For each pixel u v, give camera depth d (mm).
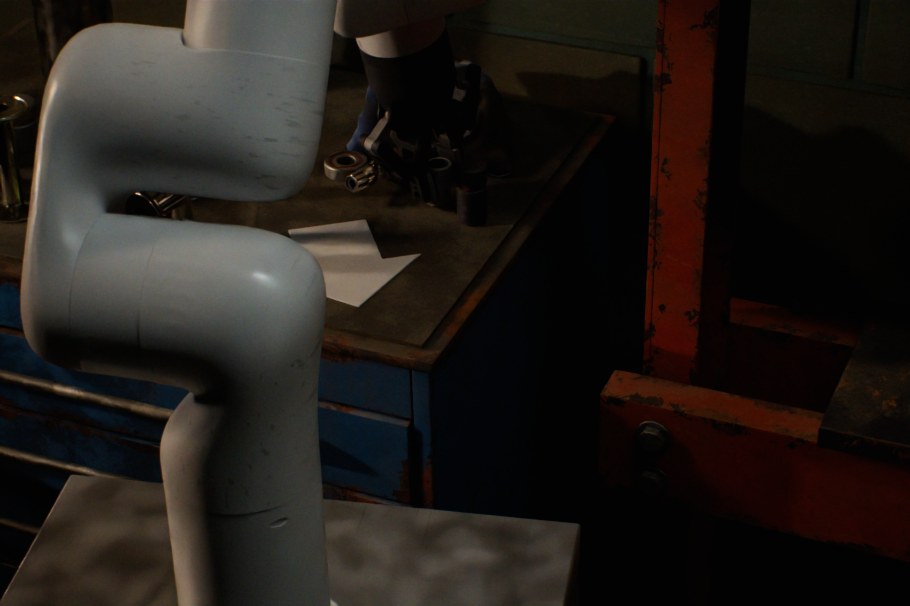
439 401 1589
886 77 1804
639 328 2058
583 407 2001
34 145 1850
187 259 1091
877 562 2090
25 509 1828
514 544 1363
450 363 1596
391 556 1355
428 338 1572
